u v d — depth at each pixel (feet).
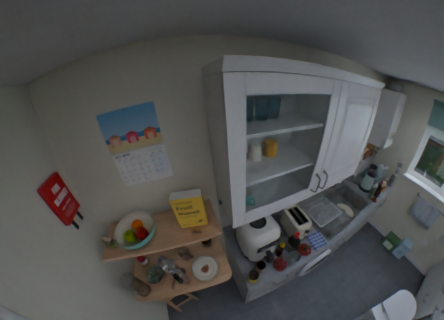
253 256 2.969
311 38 1.786
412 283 2.789
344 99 1.986
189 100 2.224
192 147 2.648
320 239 3.424
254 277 2.839
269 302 4.158
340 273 4.539
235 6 0.975
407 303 1.773
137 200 2.755
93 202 2.379
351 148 2.822
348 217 3.865
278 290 4.508
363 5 0.566
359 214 3.858
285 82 1.515
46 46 0.583
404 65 1.617
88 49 1.137
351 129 2.469
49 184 1.383
